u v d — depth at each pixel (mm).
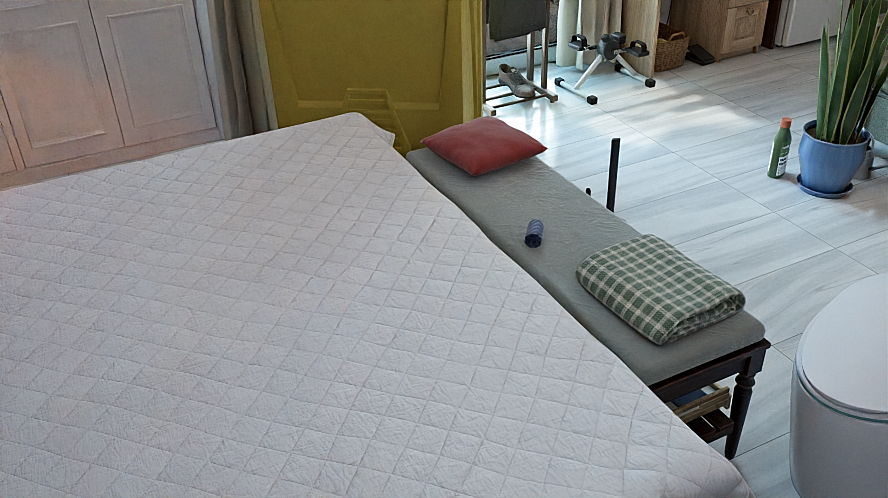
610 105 4251
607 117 4133
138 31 3653
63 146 3738
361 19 3208
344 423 1688
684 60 4732
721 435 2207
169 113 3883
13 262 2210
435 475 1569
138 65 3720
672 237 3219
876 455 1905
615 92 4385
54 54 3545
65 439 1672
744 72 4562
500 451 1614
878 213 3323
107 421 1711
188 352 1885
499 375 1793
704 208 3391
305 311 1999
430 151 2869
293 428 1680
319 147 2724
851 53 3153
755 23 4657
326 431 1671
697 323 2010
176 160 2672
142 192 2507
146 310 2020
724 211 3367
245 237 2281
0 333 1961
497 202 2573
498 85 4420
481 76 3776
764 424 2395
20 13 3416
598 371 1793
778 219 3306
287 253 2210
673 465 1555
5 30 3421
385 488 1547
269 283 2099
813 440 1979
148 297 2064
